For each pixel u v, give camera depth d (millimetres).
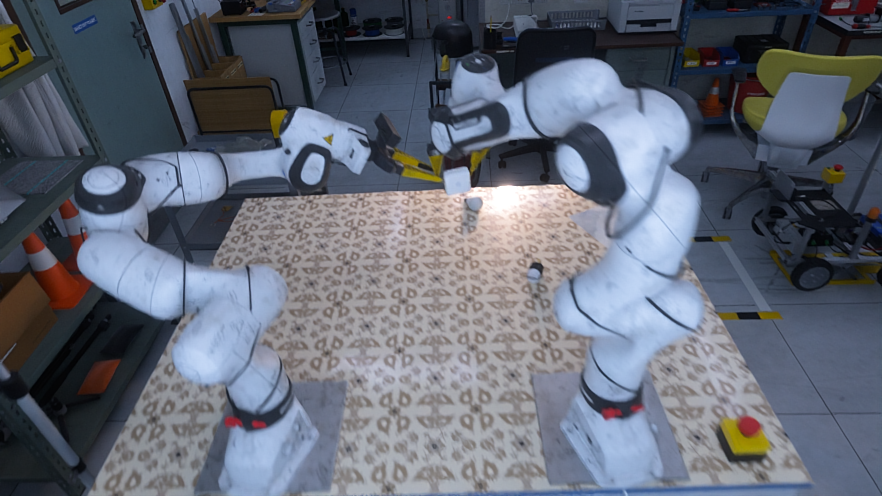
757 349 2343
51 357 1837
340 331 1451
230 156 1228
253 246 1775
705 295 1493
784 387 2182
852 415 2066
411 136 4149
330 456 1148
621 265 838
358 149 1223
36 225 1787
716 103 3793
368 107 4632
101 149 2108
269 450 1078
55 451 1840
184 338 906
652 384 1255
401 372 1331
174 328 2616
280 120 2152
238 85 3471
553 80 814
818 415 2074
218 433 1205
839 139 2877
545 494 1083
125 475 1146
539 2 3684
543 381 1276
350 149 1243
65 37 2507
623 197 741
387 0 5916
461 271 1624
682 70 3594
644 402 1217
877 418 2051
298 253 1733
